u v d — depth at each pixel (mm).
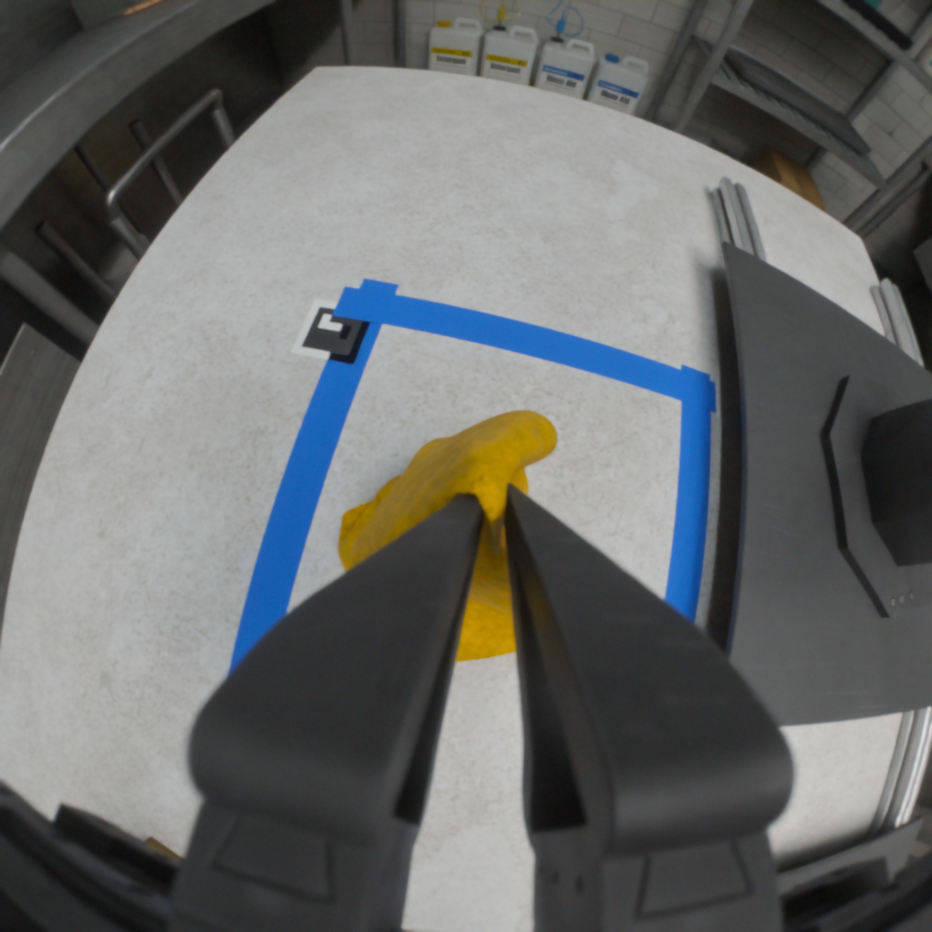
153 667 192
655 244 298
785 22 533
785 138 956
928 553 166
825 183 1037
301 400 239
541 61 897
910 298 1225
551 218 294
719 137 1094
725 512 242
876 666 186
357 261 268
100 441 222
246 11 349
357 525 203
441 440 204
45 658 181
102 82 230
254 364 243
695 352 272
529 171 309
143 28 227
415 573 55
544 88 994
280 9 847
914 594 192
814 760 200
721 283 295
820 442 223
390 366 249
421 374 249
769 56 683
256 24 859
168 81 710
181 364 240
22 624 184
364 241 274
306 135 309
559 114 346
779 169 890
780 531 204
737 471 251
